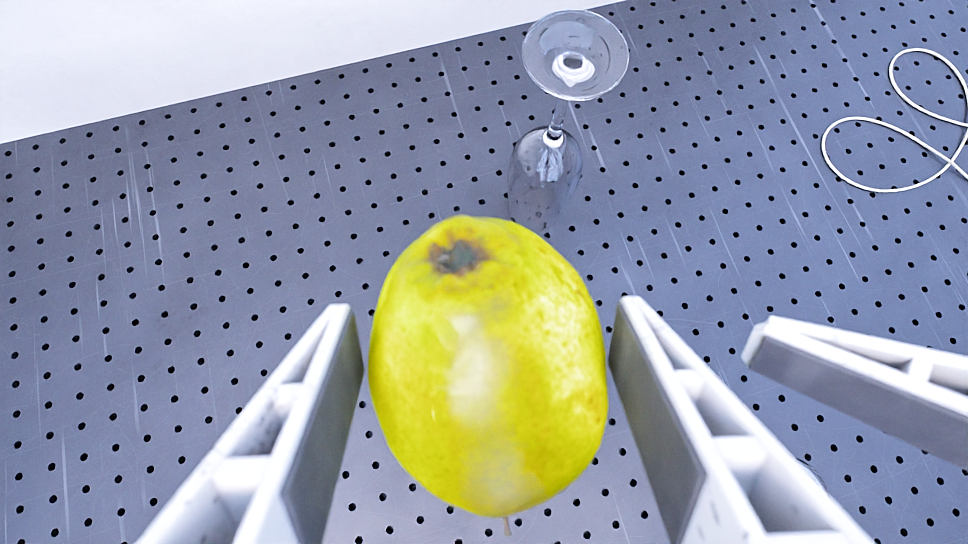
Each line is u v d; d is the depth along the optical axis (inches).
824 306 17.51
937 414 3.44
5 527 14.83
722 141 19.28
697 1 21.18
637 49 20.39
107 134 18.61
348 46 24.52
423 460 3.64
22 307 16.70
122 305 16.81
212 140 18.66
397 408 3.67
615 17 20.82
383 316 3.99
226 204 17.95
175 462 15.47
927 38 20.97
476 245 3.85
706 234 18.15
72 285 17.11
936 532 15.53
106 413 15.82
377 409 4.13
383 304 4.28
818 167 19.07
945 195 18.89
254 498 2.51
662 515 3.30
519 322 3.48
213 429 15.78
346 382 3.84
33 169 18.12
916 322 17.53
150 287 17.01
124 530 14.90
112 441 15.59
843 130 19.57
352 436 15.84
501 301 3.47
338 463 3.56
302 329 16.75
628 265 17.73
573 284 4.29
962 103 20.09
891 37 20.93
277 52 23.56
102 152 18.39
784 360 4.06
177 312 16.80
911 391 3.47
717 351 16.95
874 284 17.79
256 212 17.90
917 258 18.12
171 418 15.84
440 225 4.06
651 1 21.11
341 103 19.27
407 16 23.81
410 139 18.91
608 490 15.60
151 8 19.60
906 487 15.88
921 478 15.97
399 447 3.80
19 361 16.20
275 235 17.67
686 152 19.09
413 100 19.40
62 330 16.52
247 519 2.41
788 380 4.28
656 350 3.59
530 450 3.53
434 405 3.45
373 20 23.44
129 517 15.00
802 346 3.82
